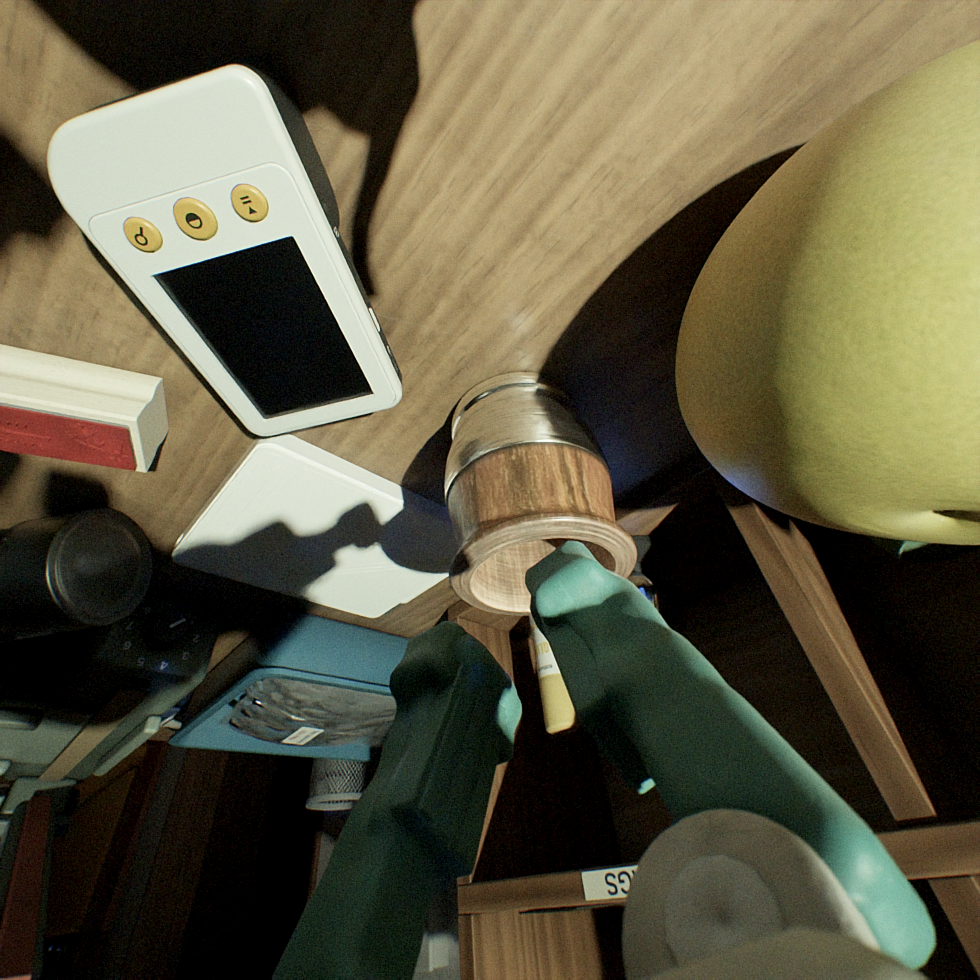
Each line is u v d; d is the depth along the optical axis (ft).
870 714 0.642
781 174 0.471
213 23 0.469
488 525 0.617
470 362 0.788
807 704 1.130
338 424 0.866
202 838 5.543
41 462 0.880
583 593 0.287
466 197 0.603
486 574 0.744
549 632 0.287
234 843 8.307
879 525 0.480
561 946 1.046
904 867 0.561
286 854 8.707
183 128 0.446
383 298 0.694
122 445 0.709
